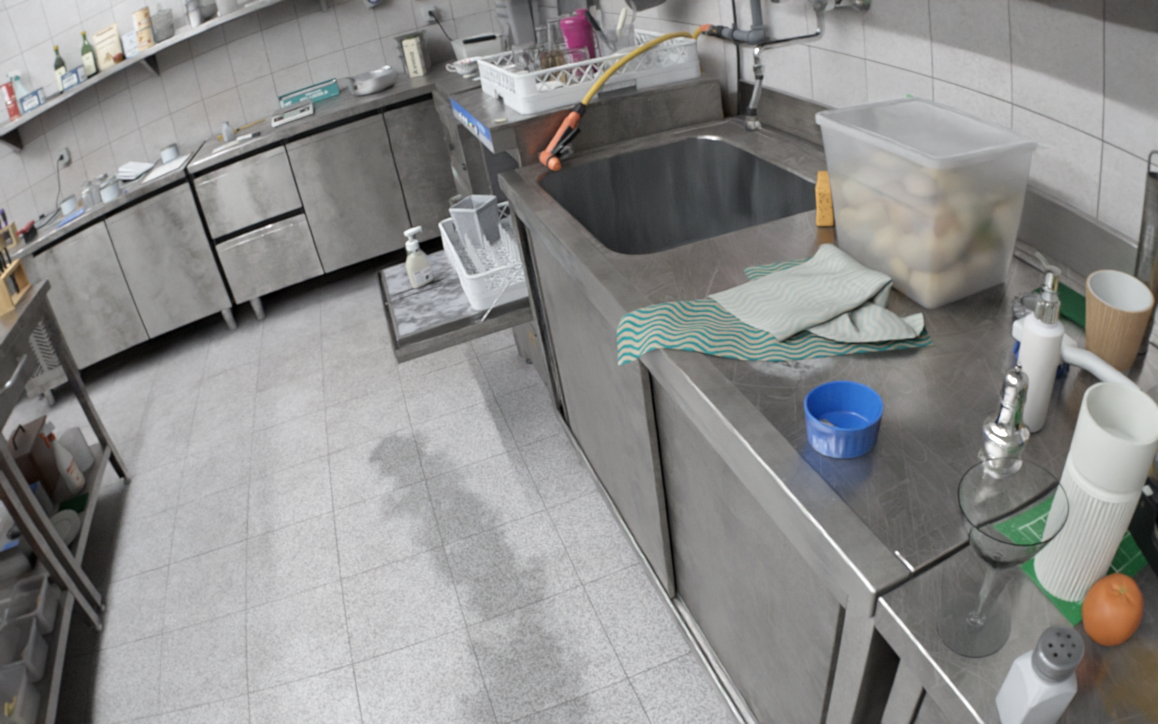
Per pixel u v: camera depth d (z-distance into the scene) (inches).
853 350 35.21
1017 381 24.41
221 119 132.62
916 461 28.17
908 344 34.89
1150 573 20.15
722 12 70.10
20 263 75.37
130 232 112.34
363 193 126.20
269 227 122.70
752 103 54.87
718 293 41.72
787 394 33.29
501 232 86.30
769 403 32.96
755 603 40.46
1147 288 27.66
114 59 108.23
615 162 68.09
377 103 118.20
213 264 121.78
